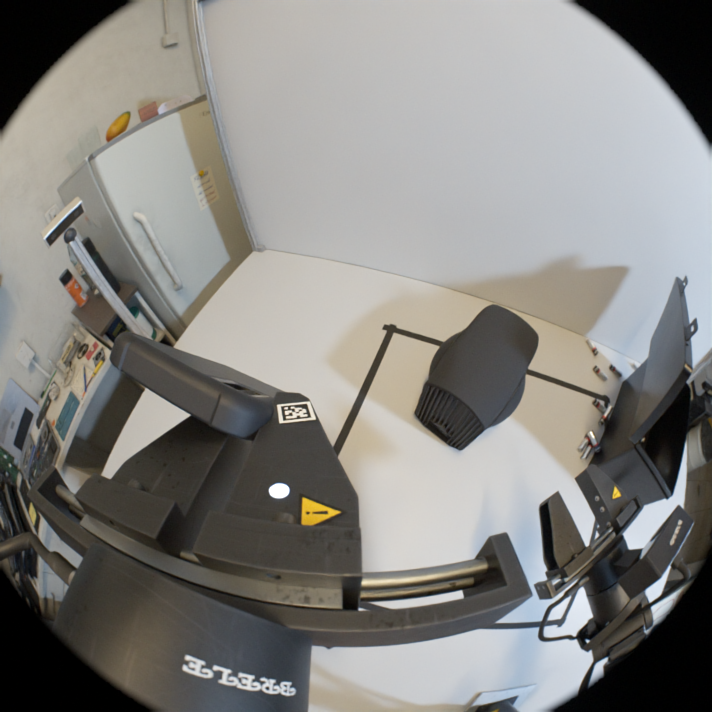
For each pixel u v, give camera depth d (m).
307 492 0.067
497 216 0.450
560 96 0.194
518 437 0.439
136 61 0.395
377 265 0.691
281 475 0.073
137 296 0.810
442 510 0.387
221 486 0.077
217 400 0.086
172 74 0.654
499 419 0.365
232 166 0.562
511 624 0.233
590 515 0.319
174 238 0.722
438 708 0.122
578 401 0.458
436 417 0.414
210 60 0.296
